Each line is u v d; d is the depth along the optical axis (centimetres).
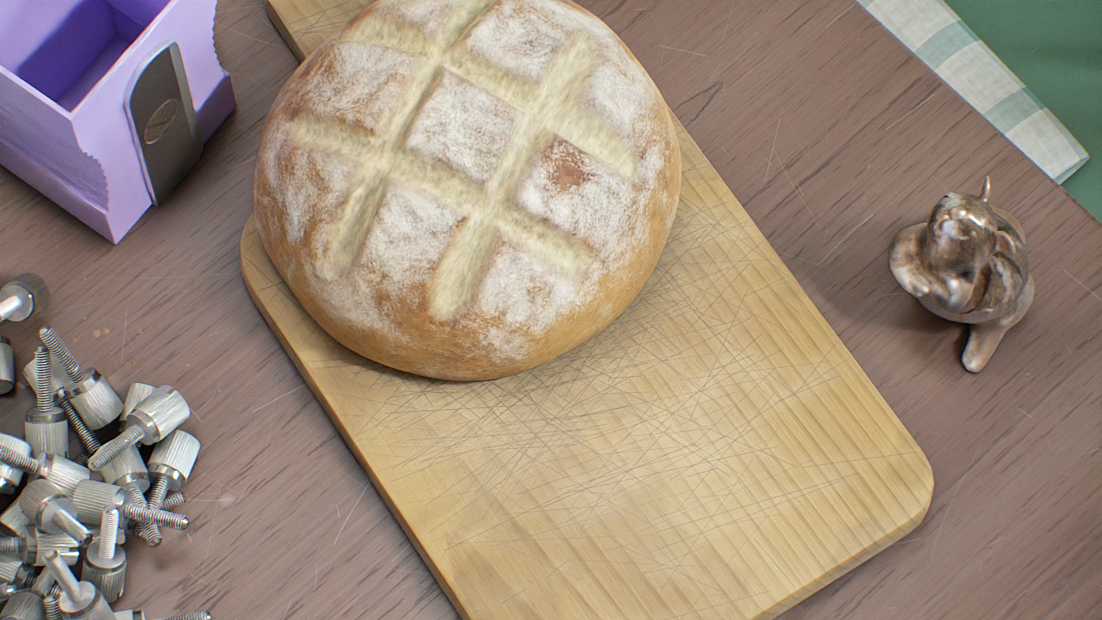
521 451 118.7
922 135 125.9
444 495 118.0
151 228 124.6
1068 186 157.8
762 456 118.5
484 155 114.2
